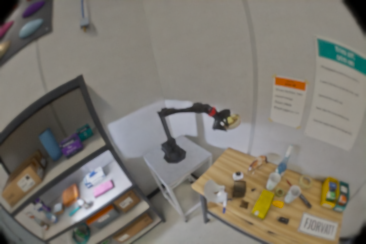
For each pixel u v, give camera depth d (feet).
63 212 2.002
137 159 4.609
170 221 4.443
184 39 2.784
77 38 2.049
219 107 3.176
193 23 2.341
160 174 3.194
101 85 3.061
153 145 4.989
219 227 3.842
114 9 2.343
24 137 1.574
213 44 2.365
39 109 1.846
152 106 4.499
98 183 3.008
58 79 2.098
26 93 1.430
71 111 2.619
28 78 1.359
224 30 2.001
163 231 4.058
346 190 0.757
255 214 1.698
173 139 3.512
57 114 2.324
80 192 2.705
